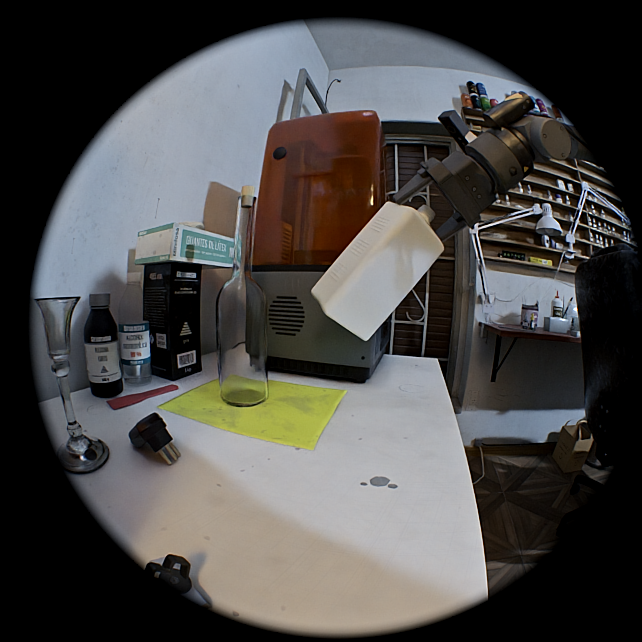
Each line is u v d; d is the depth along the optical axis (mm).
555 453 1208
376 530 173
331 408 421
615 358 513
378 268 354
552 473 1067
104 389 327
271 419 368
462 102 1179
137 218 473
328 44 1108
